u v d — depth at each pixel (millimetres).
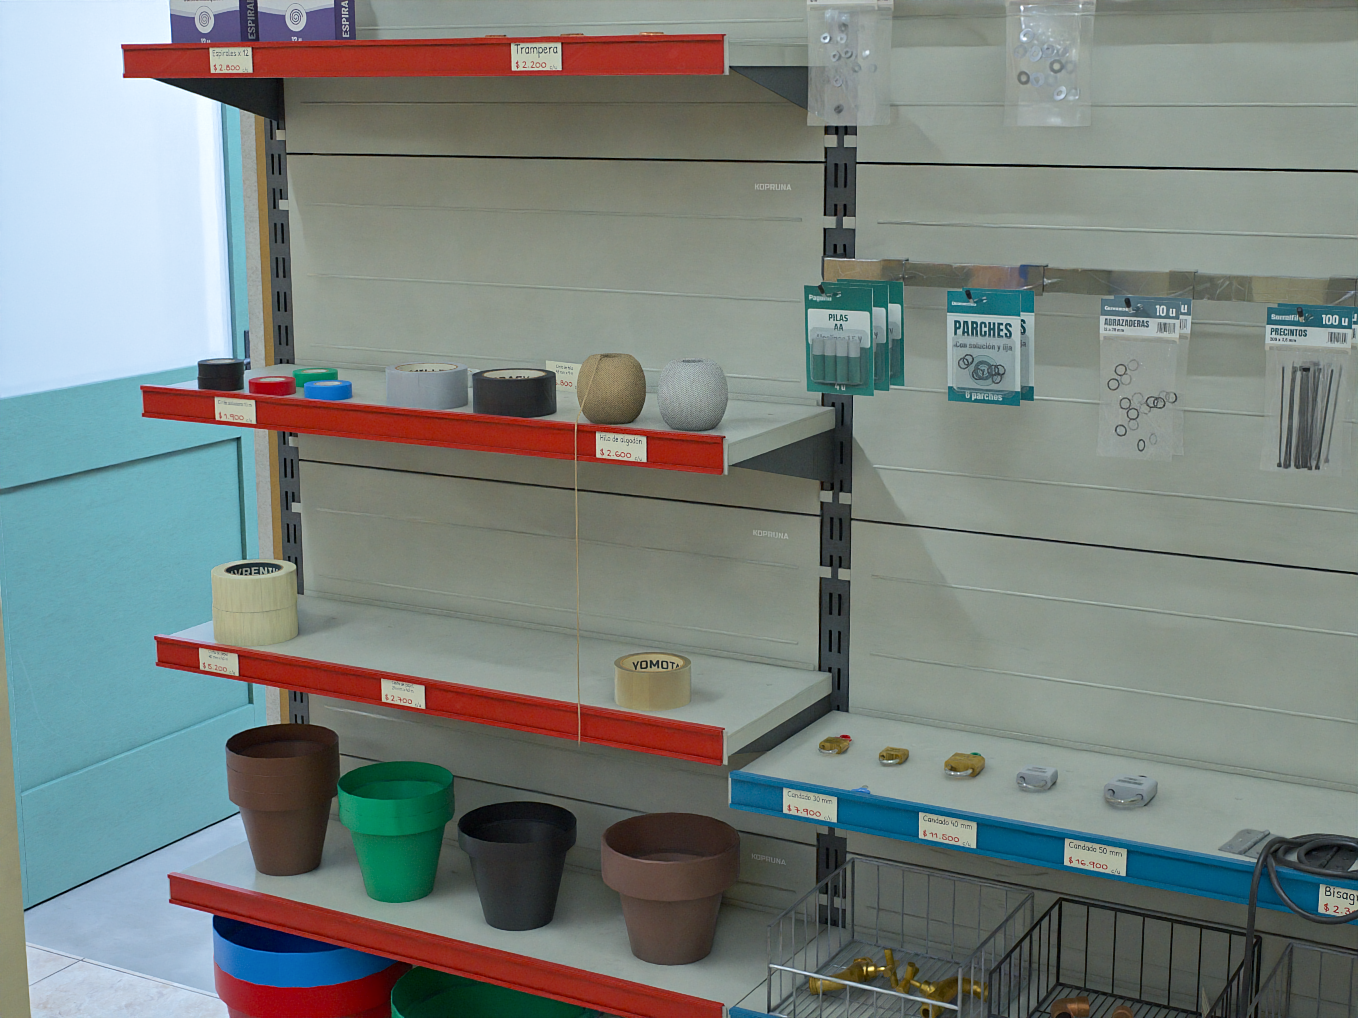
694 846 2699
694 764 2779
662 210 2652
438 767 2867
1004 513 2495
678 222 2644
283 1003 2803
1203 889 2140
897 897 2662
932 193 2467
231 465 4434
